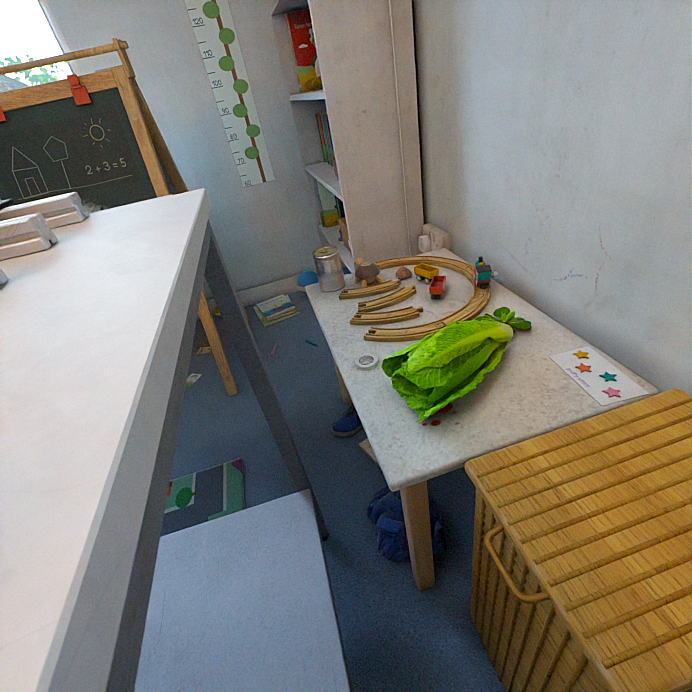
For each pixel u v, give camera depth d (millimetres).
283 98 1698
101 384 161
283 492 1119
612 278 660
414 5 1008
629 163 571
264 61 1611
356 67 1028
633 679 322
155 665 623
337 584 890
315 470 1163
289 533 768
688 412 524
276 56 1612
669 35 474
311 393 1456
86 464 124
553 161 710
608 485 459
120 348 184
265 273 2108
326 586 676
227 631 645
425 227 1286
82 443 133
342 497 1072
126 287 252
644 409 540
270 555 739
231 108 1666
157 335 191
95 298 245
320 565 707
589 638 349
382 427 642
